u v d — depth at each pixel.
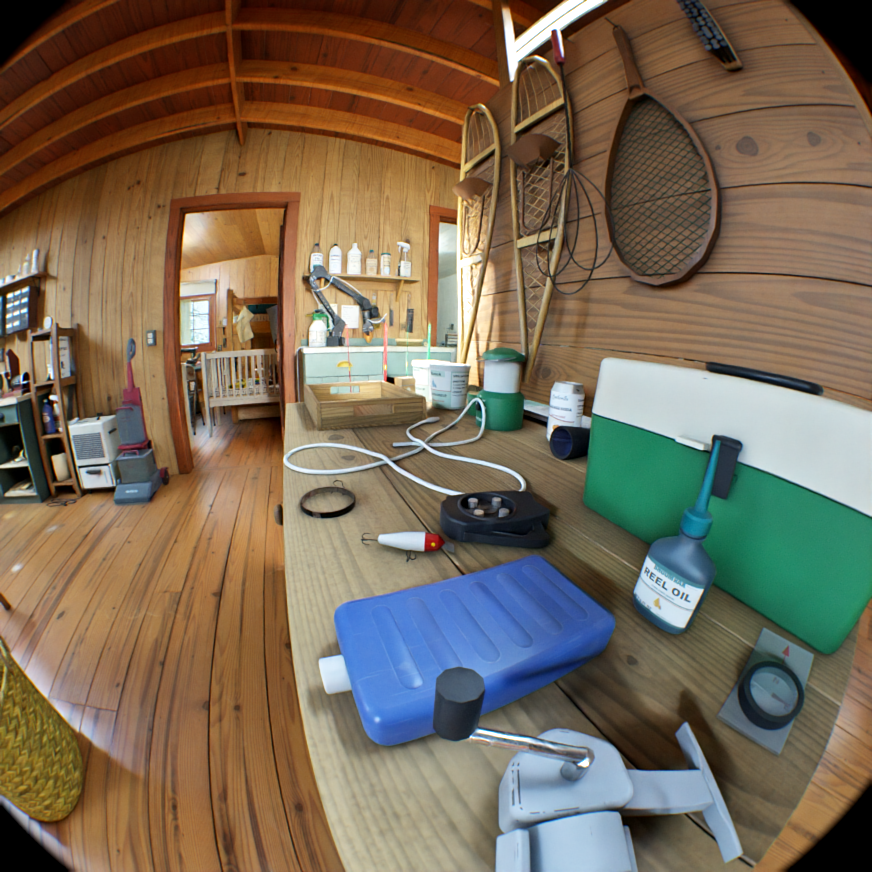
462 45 0.983
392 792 0.100
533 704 0.149
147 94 0.794
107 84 0.558
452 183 2.446
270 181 1.934
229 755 0.516
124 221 1.552
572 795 0.074
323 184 2.097
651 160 0.401
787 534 0.156
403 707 0.123
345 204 2.201
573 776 0.080
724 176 0.291
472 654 0.155
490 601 0.194
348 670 0.147
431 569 0.279
